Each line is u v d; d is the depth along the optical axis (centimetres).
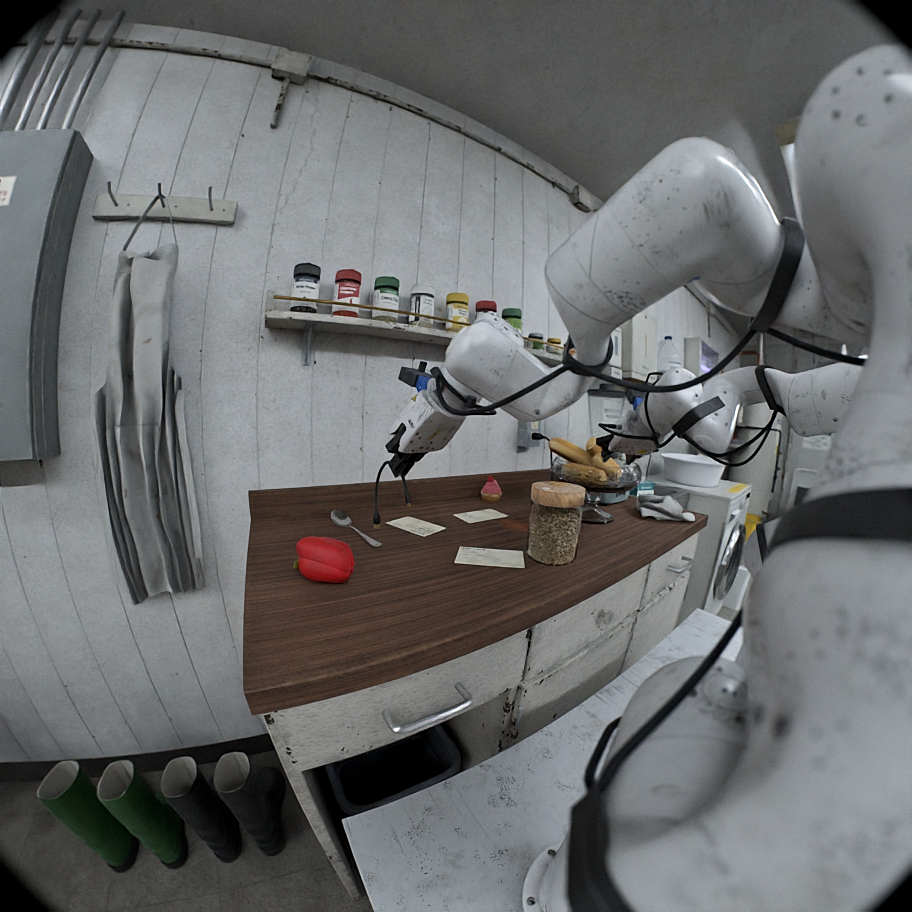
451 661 39.3
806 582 6.7
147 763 56.3
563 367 28.5
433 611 42.4
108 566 53.7
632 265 18.1
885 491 5.3
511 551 63.8
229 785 48.2
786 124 57.3
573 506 55.0
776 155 78.4
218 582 70.1
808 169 6.6
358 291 72.8
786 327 245.4
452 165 86.8
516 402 36.2
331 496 82.6
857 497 6.3
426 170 82.7
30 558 41.4
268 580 45.6
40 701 39.5
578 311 22.8
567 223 118.3
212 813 41.6
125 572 53.8
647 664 50.2
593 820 7.5
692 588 139.2
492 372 34.0
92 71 24.3
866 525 5.6
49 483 44.2
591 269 20.1
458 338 33.6
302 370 76.1
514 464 118.5
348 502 85.4
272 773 68.6
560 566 57.3
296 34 46.4
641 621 73.2
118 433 49.4
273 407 73.6
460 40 56.3
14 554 38.8
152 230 48.9
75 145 27.8
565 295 22.5
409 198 82.0
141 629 58.5
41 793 21.5
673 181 13.3
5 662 34.7
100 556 52.4
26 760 32.9
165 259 47.2
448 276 93.6
